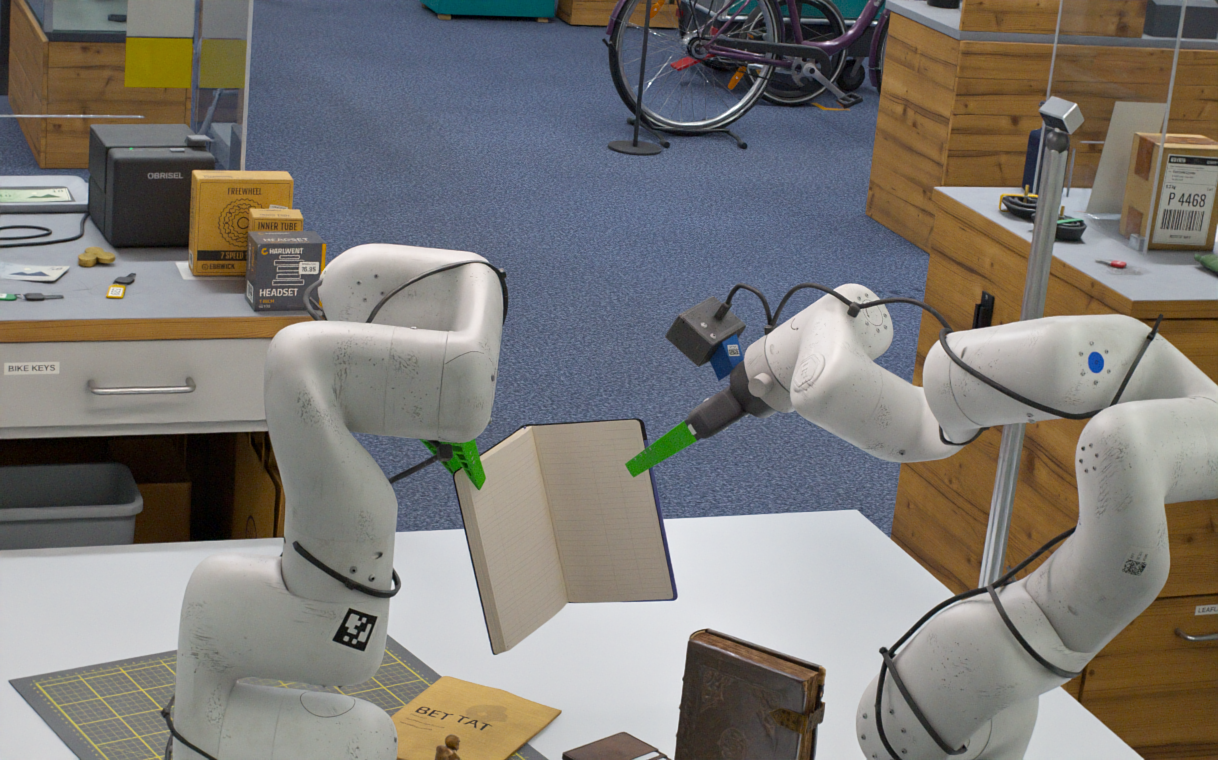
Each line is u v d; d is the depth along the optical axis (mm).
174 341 3083
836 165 8988
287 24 10683
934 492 4208
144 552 2986
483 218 7759
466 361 1807
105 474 3370
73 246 3331
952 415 2035
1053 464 3824
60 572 2902
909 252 7860
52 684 2608
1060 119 2732
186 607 1804
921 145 7891
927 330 4220
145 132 3433
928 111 7839
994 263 3990
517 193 8116
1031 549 3895
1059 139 2750
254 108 8994
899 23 8016
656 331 6753
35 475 3335
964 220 4075
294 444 1769
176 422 3133
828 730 2692
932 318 4201
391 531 1804
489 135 8919
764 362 2245
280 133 8640
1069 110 2730
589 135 9077
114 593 2860
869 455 5928
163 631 2773
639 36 11202
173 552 2995
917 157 7920
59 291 3126
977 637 1907
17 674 2629
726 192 8411
